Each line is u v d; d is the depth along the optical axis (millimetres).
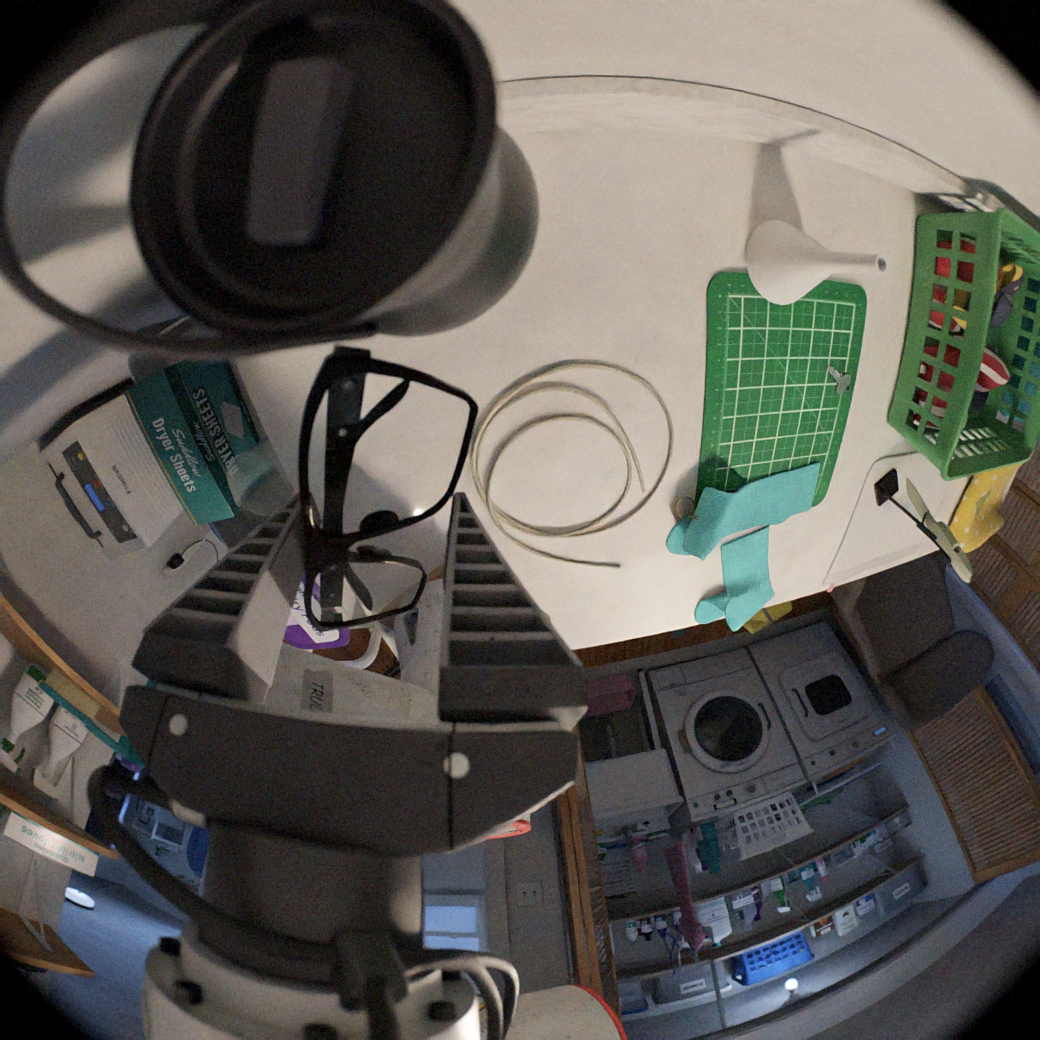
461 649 106
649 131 157
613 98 115
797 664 1909
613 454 307
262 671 103
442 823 64
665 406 279
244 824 55
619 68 97
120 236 102
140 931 901
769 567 409
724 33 57
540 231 202
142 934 876
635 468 316
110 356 341
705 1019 775
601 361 259
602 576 393
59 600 543
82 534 651
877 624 1105
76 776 430
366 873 53
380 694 242
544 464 309
